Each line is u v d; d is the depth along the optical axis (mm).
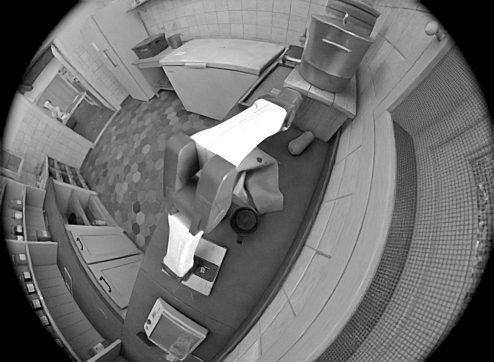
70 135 1068
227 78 883
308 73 322
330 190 391
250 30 825
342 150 414
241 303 382
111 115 1863
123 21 495
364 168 225
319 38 202
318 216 393
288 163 513
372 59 277
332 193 368
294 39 777
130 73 1182
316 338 102
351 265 147
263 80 633
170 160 146
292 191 484
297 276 305
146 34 920
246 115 195
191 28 892
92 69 867
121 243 998
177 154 137
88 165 1566
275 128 251
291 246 424
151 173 1451
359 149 295
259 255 430
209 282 391
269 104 232
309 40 233
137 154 1537
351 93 344
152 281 399
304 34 370
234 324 355
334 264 185
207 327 348
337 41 179
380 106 204
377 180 173
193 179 188
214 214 165
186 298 385
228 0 531
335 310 116
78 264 387
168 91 1858
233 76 844
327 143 534
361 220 177
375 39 236
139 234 1260
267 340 199
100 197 1391
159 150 1532
